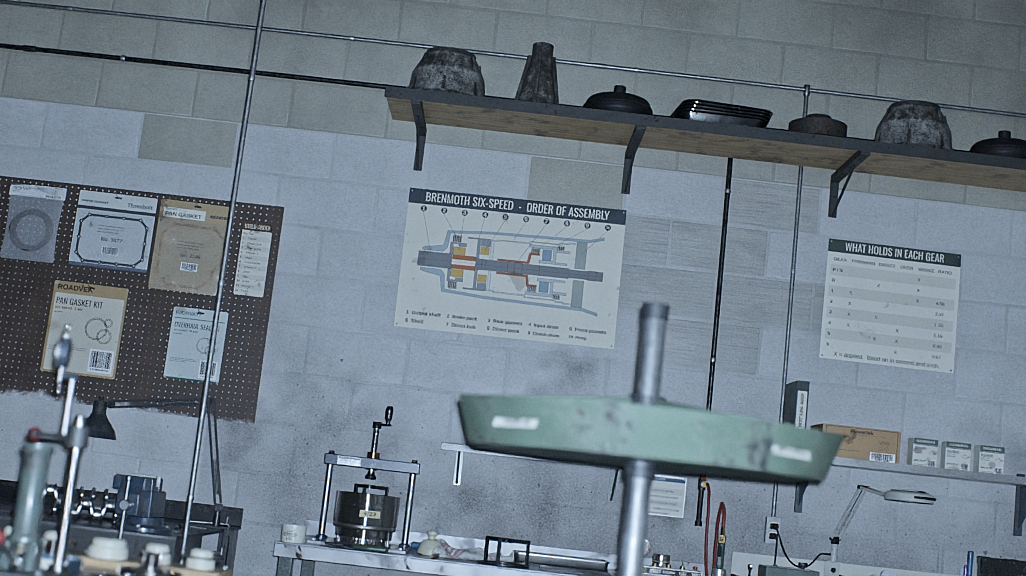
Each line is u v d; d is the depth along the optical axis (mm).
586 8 5510
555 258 5341
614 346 5294
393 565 4462
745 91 5466
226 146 5393
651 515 5197
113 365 5200
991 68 5504
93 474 5181
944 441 5072
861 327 5319
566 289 5322
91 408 5222
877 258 5363
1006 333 5332
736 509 5203
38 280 5265
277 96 5430
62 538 2415
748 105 5457
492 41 5482
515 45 5480
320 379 5254
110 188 5327
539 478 5209
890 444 5017
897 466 4985
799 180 5381
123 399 5198
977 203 5410
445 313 5299
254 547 5149
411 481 4820
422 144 5402
